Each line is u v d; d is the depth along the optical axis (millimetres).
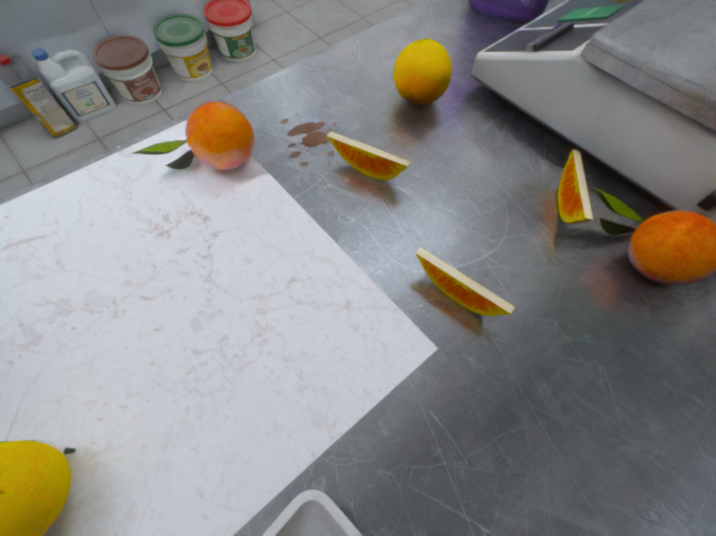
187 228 421
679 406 347
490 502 308
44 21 1567
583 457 325
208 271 397
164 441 322
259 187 451
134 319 371
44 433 323
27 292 381
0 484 247
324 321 374
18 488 251
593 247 424
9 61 1523
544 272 408
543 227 435
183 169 461
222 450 319
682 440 334
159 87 1828
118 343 359
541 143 497
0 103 1652
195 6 1871
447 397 345
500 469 319
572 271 409
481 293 351
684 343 375
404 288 395
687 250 352
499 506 307
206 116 403
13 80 1493
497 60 487
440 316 381
